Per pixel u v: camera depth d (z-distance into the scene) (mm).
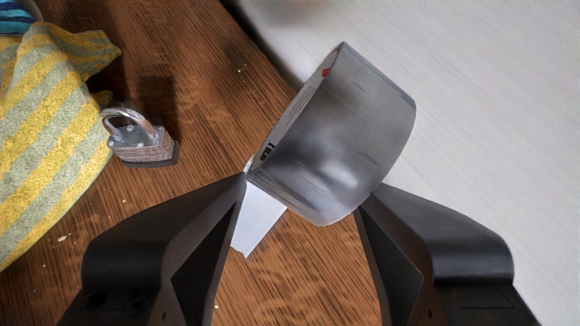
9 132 254
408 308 99
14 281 262
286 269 264
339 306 250
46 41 303
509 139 177
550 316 221
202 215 93
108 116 245
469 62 174
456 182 236
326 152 105
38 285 261
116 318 65
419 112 232
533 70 147
